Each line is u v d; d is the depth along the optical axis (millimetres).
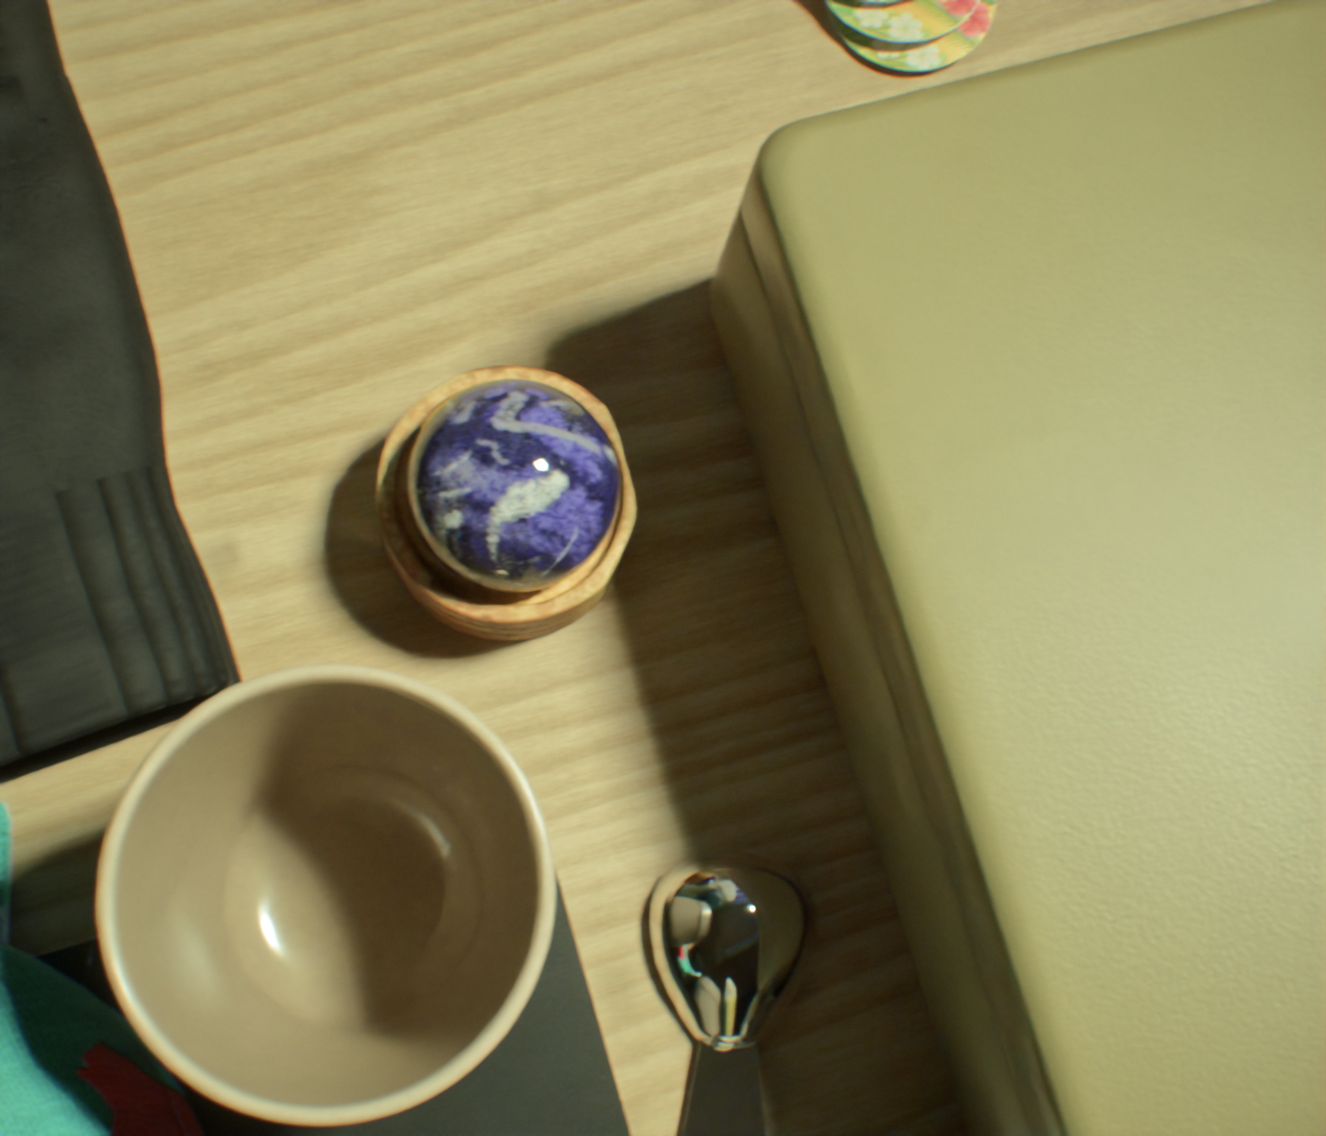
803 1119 483
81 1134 414
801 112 529
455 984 453
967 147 420
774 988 476
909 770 430
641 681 498
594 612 500
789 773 498
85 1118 417
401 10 524
